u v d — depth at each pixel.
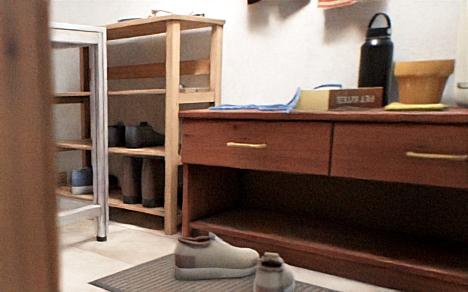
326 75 1.773
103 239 1.933
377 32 1.537
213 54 2.026
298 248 1.568
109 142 2.194
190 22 1.909
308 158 1.471
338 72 1.743
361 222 1.743
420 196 1.600
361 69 1.581
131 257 1.748
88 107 2.649
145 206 2.102
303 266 1.587
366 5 1.648
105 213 1.922
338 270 1.508
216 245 1.497
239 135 1.623
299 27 1.815
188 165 1.816
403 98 1.474
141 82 2.393
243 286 1.446
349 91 1.466
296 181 1.890
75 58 2.701
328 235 1.647
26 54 0.544
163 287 1.455
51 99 0.575
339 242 1.569
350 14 1.687
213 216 1.941
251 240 1.708
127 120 2.497
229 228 1.766
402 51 1.594
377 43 1.535
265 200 1.995
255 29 1.938
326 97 1.455
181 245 1.487
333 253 1.491
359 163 1.371
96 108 1.841
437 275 1.303
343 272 1.498
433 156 1.215
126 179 2.140
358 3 1.664
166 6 2.221
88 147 2.263
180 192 2.155
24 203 0.570
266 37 1.911
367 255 1.441
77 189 2.406
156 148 2.105
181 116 1.770
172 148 1.922
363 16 1.659
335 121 1.419
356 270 1.470
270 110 1.571
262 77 1.948
